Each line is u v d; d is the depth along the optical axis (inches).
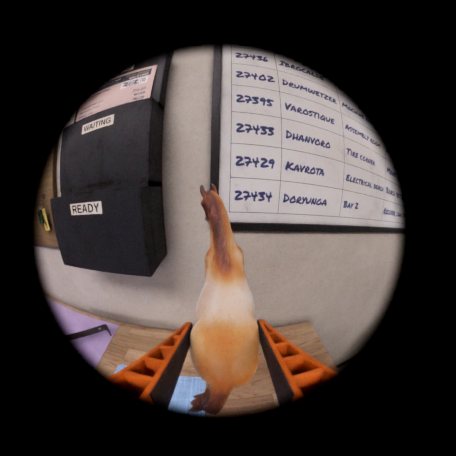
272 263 14.54
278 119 10.57
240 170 11.87
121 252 9.29
